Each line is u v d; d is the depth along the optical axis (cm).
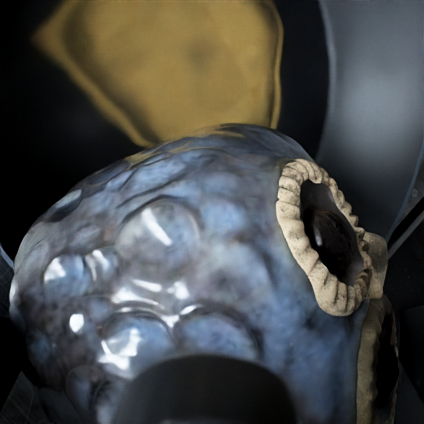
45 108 21.5
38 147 21.4
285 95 27.3
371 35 27.3
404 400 41.0
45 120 21.5
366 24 27.3
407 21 26.4
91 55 22.2
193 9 24.2
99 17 22.1
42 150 21.5
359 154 27.6
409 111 26.8
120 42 22.8
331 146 28.4
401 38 26.7
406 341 12.2
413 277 40.4
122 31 22.7
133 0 22.8
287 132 27.5
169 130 24.2
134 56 23.1
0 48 20.5
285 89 27.2
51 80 21.5
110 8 22.3
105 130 22.8
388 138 27.2
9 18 20.5
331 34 28.2
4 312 21.7
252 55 26.0
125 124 23.0
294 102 27.6
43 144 21.5
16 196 21.2
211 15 24.7
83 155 22.4
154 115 23.7
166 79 23.8
